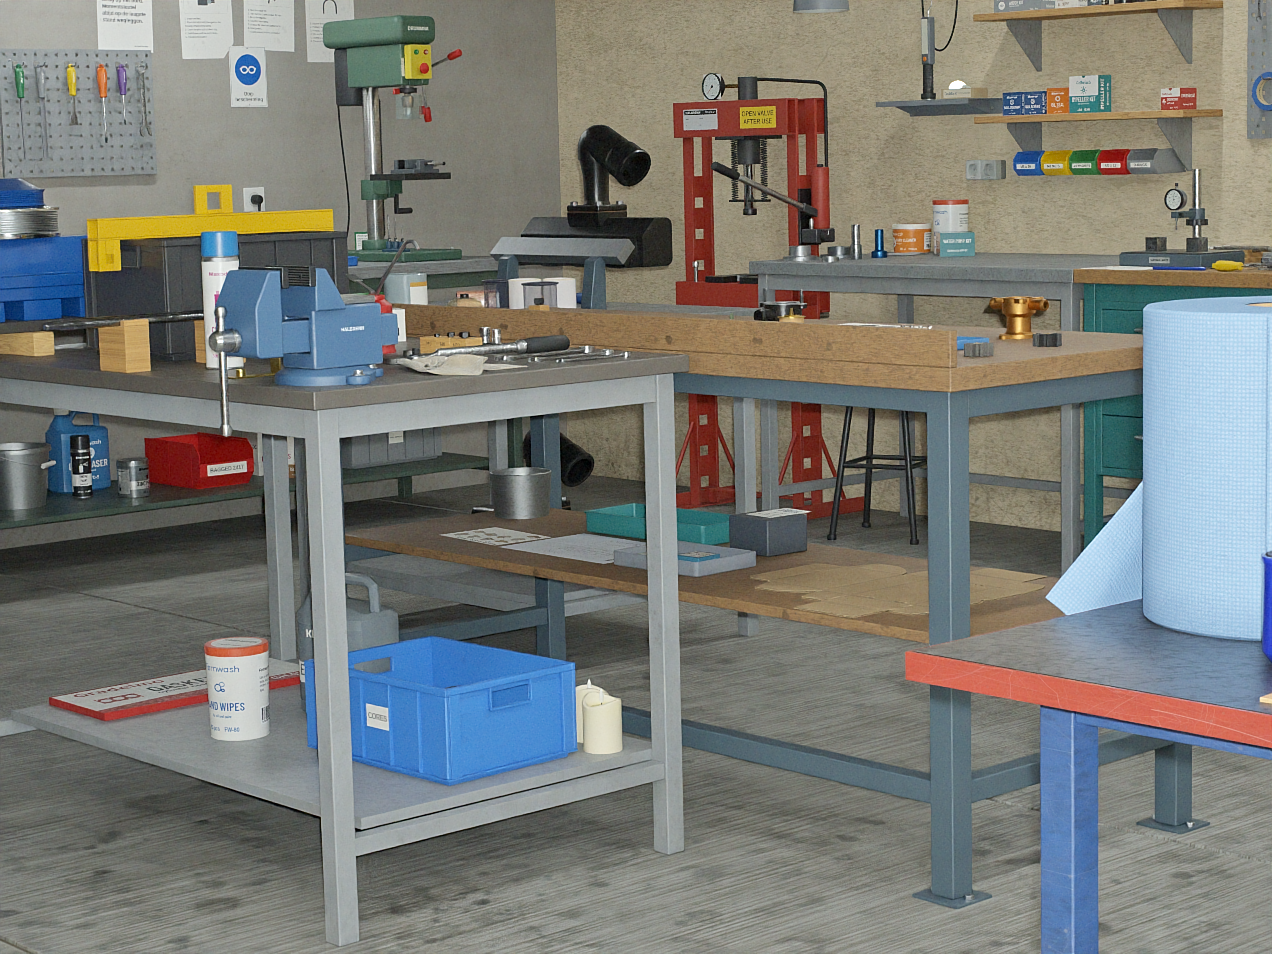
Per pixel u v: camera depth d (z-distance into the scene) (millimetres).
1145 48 7658
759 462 9101
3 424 8245
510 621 5797
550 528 5490
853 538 8067
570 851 4536
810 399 4301
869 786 4292
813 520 8476
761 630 6568
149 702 4912
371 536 5438
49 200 8294
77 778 5163
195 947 4034
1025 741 5283
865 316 8637
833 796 4874
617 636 6534
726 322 4392
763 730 5440
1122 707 2104
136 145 8478
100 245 4548
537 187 9694
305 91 8940
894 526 8300
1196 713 2048
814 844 4542
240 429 4083
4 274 4739
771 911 4150
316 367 3988
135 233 4595
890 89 8445
